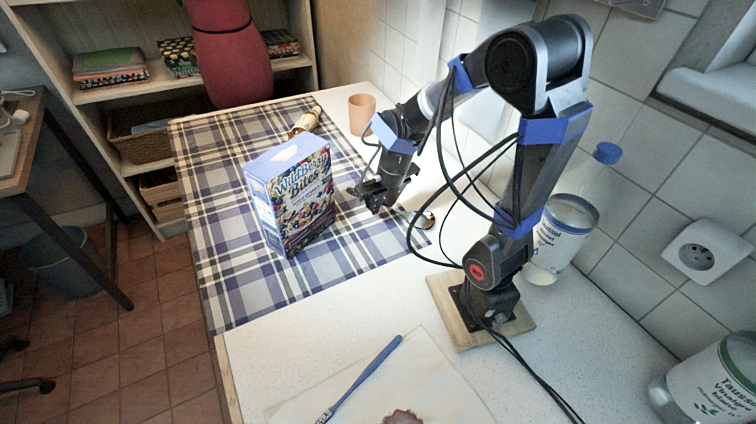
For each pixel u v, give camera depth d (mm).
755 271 436
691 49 426
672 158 476
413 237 720
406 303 613
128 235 1840
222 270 644
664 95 467
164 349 1431
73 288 1507
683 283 517
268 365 529
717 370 409
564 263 596
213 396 1313
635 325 601
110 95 1285
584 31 329
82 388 1314
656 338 584
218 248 679
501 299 514
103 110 1547
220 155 887
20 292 1582
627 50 482
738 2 378
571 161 617
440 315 597
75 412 1257
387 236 719
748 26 399
